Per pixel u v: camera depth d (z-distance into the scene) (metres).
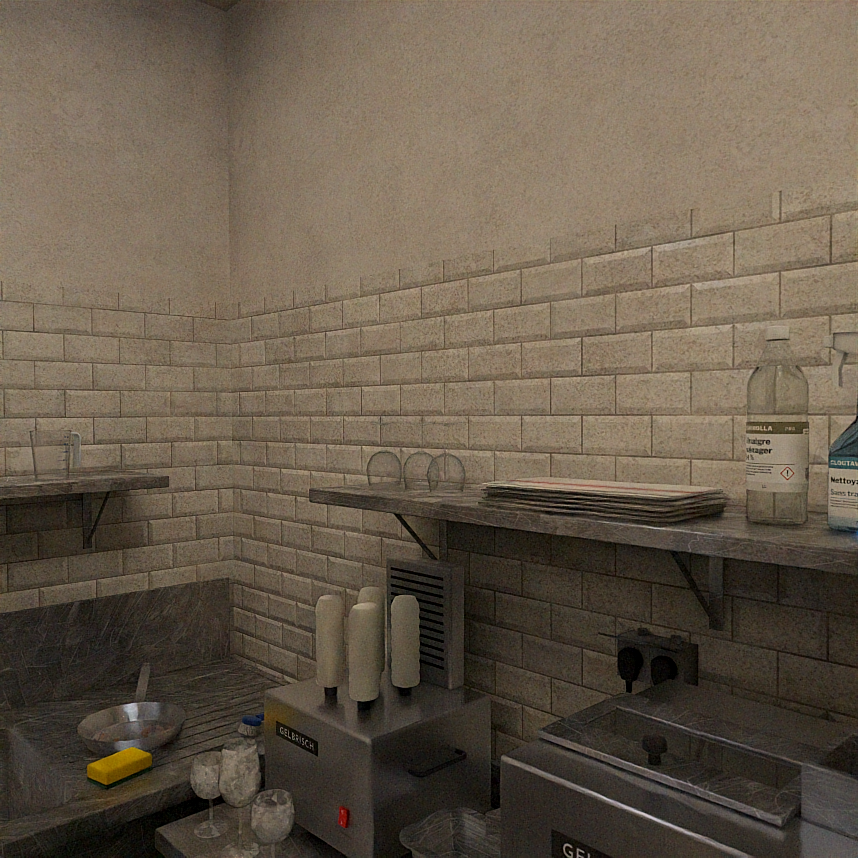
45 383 2.097
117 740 1.836
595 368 1.492
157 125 2.297
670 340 1.378
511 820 0.994
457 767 1.490
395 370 1.907
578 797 0.918
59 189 2.113
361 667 1.454
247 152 2.372
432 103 1.793
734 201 1.289
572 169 1.519
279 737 1.545
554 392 1.563
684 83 1.348
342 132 2.035
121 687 2.192
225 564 2.471
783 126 1.230
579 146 1.506
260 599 2.378
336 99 2.050
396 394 1.907
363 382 1.997
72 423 2.146
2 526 2.030
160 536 2.323
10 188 2.031
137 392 2.269
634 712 1.118
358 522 2.025
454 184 1.749
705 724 1.070
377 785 1.354
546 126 1.562
